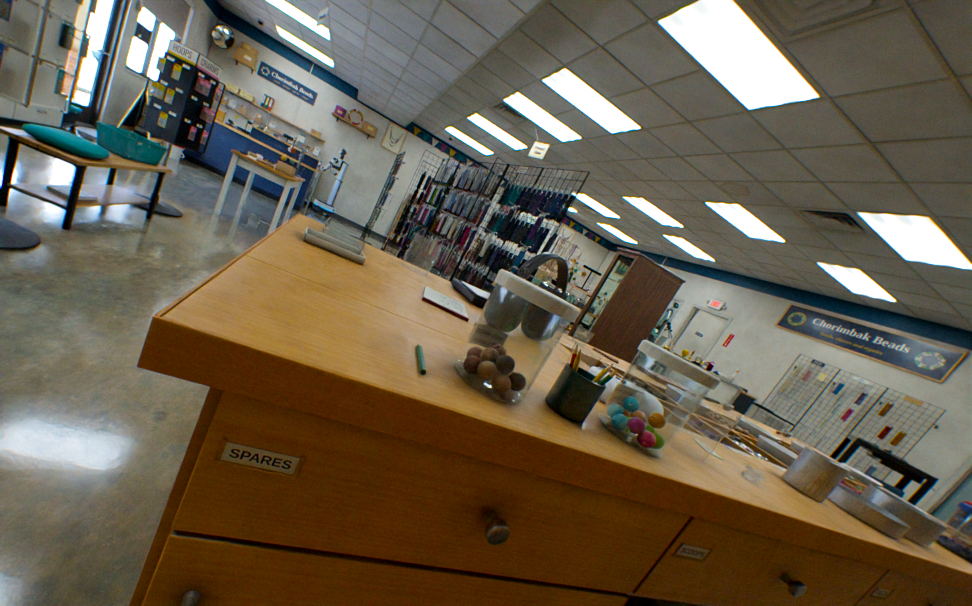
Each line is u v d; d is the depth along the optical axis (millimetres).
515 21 3225
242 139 7258
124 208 3186
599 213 9354
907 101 2408
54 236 2208
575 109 4712
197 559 399
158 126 3307
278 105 8992
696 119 3691
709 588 674
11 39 1598
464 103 6491
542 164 7708
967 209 3063
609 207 8342
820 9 2134
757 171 4045
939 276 4275
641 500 481
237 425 359
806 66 2526
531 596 557
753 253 6614
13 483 964
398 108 8151
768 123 3241
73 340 1518
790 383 6755
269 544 421
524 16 3099
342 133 9502
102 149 2435
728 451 829
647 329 4808
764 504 575
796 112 2963
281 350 317
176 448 1283
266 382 311
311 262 636
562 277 947
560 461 423
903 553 724
